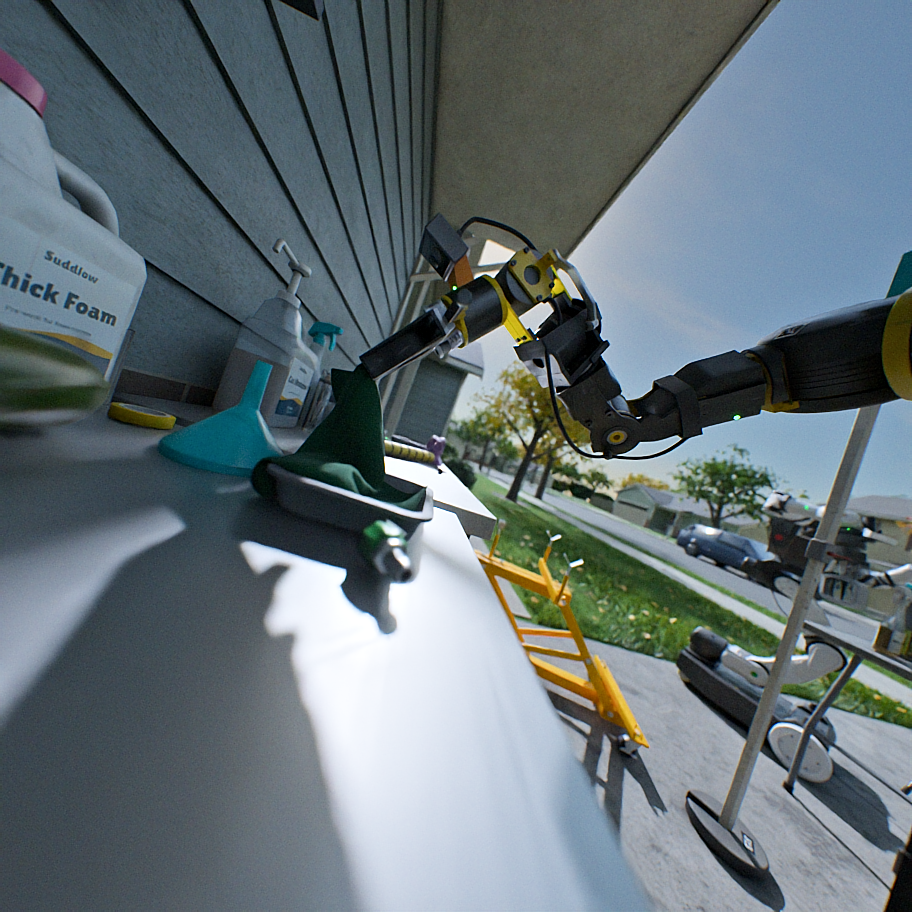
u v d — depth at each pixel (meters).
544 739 0.095
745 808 1.129
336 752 0.071
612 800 0.980
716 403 0.330
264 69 0.483
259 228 0.584
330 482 0.199
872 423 0.981
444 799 0.069
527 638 1.789
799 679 1.621
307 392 0.804
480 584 0.197
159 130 0.369
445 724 0.088
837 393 0.288
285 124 0.562
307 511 0.197
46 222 0.213
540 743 0.093
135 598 0.094
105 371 0.289
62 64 0.284
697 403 0.332
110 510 0.136
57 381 0.174
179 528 0.140
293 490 0.193
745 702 1.637
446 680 0.105
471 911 0.053
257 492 0.211
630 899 0.063
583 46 1.022
